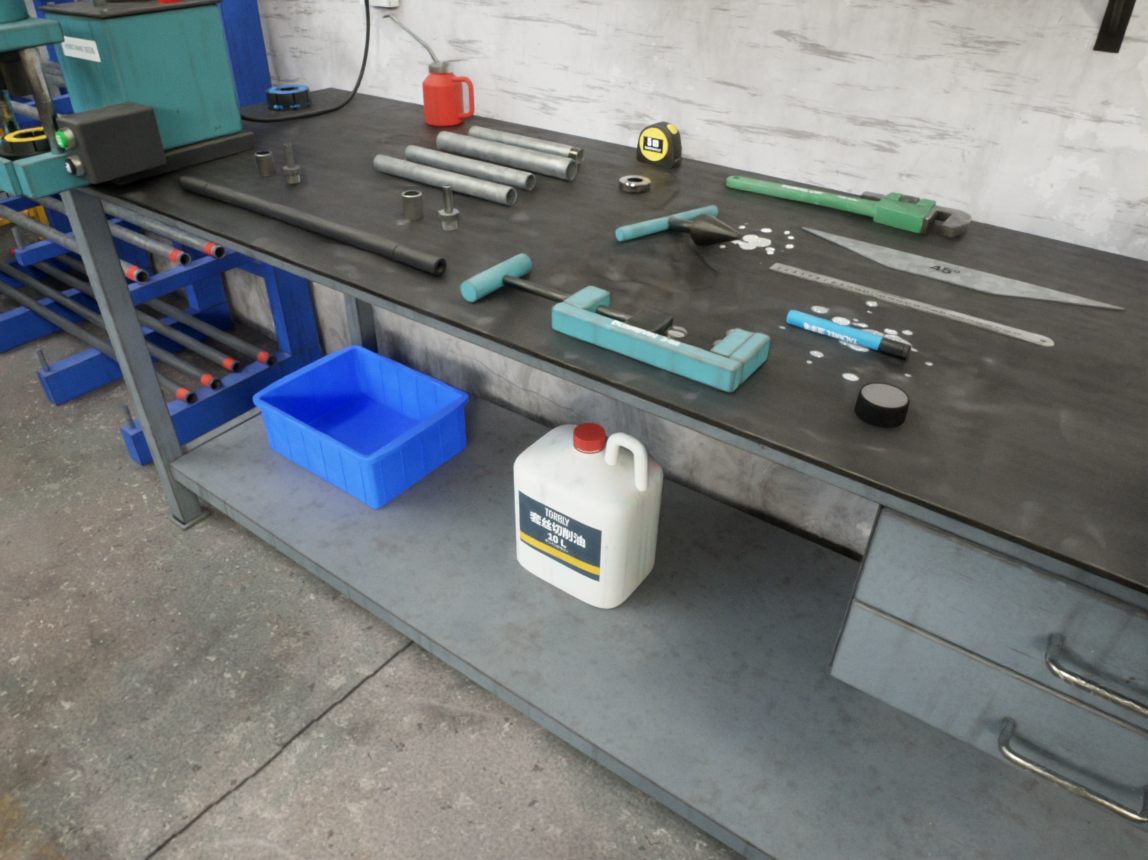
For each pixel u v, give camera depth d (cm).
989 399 73.4
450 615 137.8
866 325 85.4
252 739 136.7
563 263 97.9
